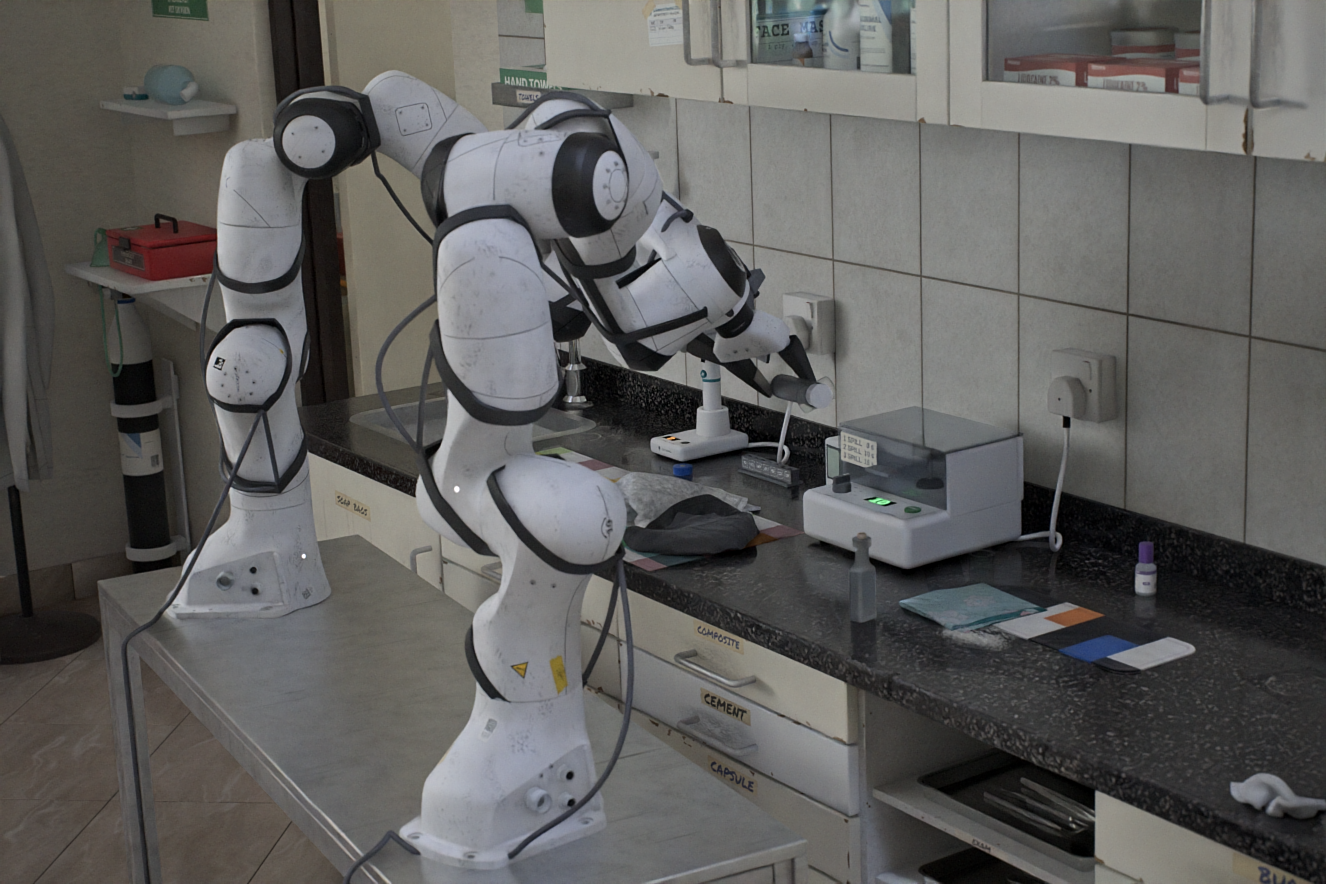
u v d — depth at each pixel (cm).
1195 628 260.5
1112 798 225.0
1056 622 263.6
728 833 224.8
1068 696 240.9
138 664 318.3
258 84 491.9
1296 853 203.1
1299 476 263.3
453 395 217.6
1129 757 223.9
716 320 255.4
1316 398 259.1
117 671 317.1
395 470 346.1
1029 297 296.4
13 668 525.2
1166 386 278.5
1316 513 262.1
